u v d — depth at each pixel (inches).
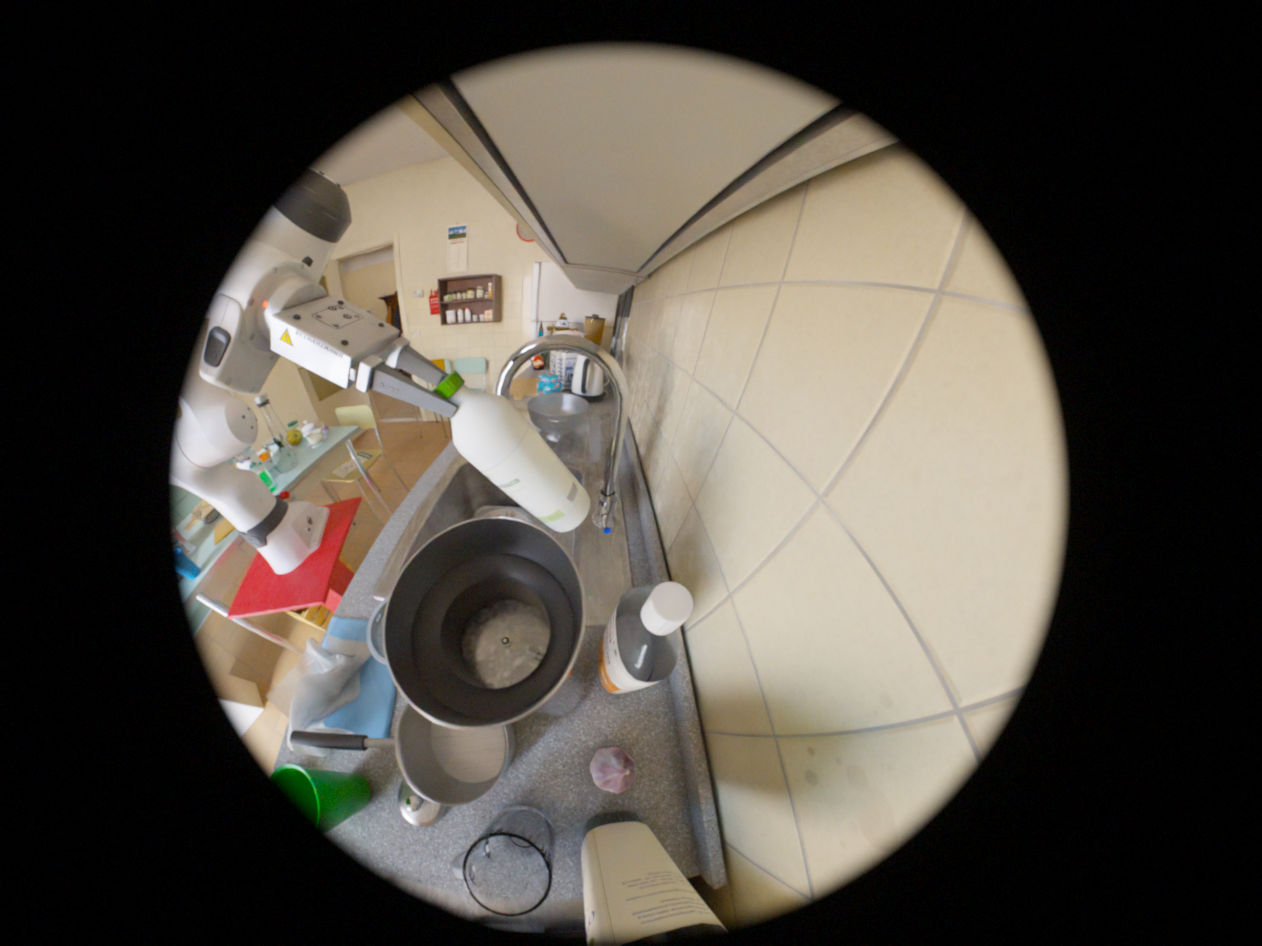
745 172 3.94
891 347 3.02
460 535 3.83
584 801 6.15
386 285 103.05
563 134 3.08
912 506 2.91
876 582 3.52
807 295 5.05
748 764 5.34
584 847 3.71
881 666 2.84
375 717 6.18
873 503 3.85
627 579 16.36
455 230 46.85
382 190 27.60
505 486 9.87
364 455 44.27
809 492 5.86
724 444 10.68
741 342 8.94
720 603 9.87
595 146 3.69
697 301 12.91
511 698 2.61
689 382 14.66
